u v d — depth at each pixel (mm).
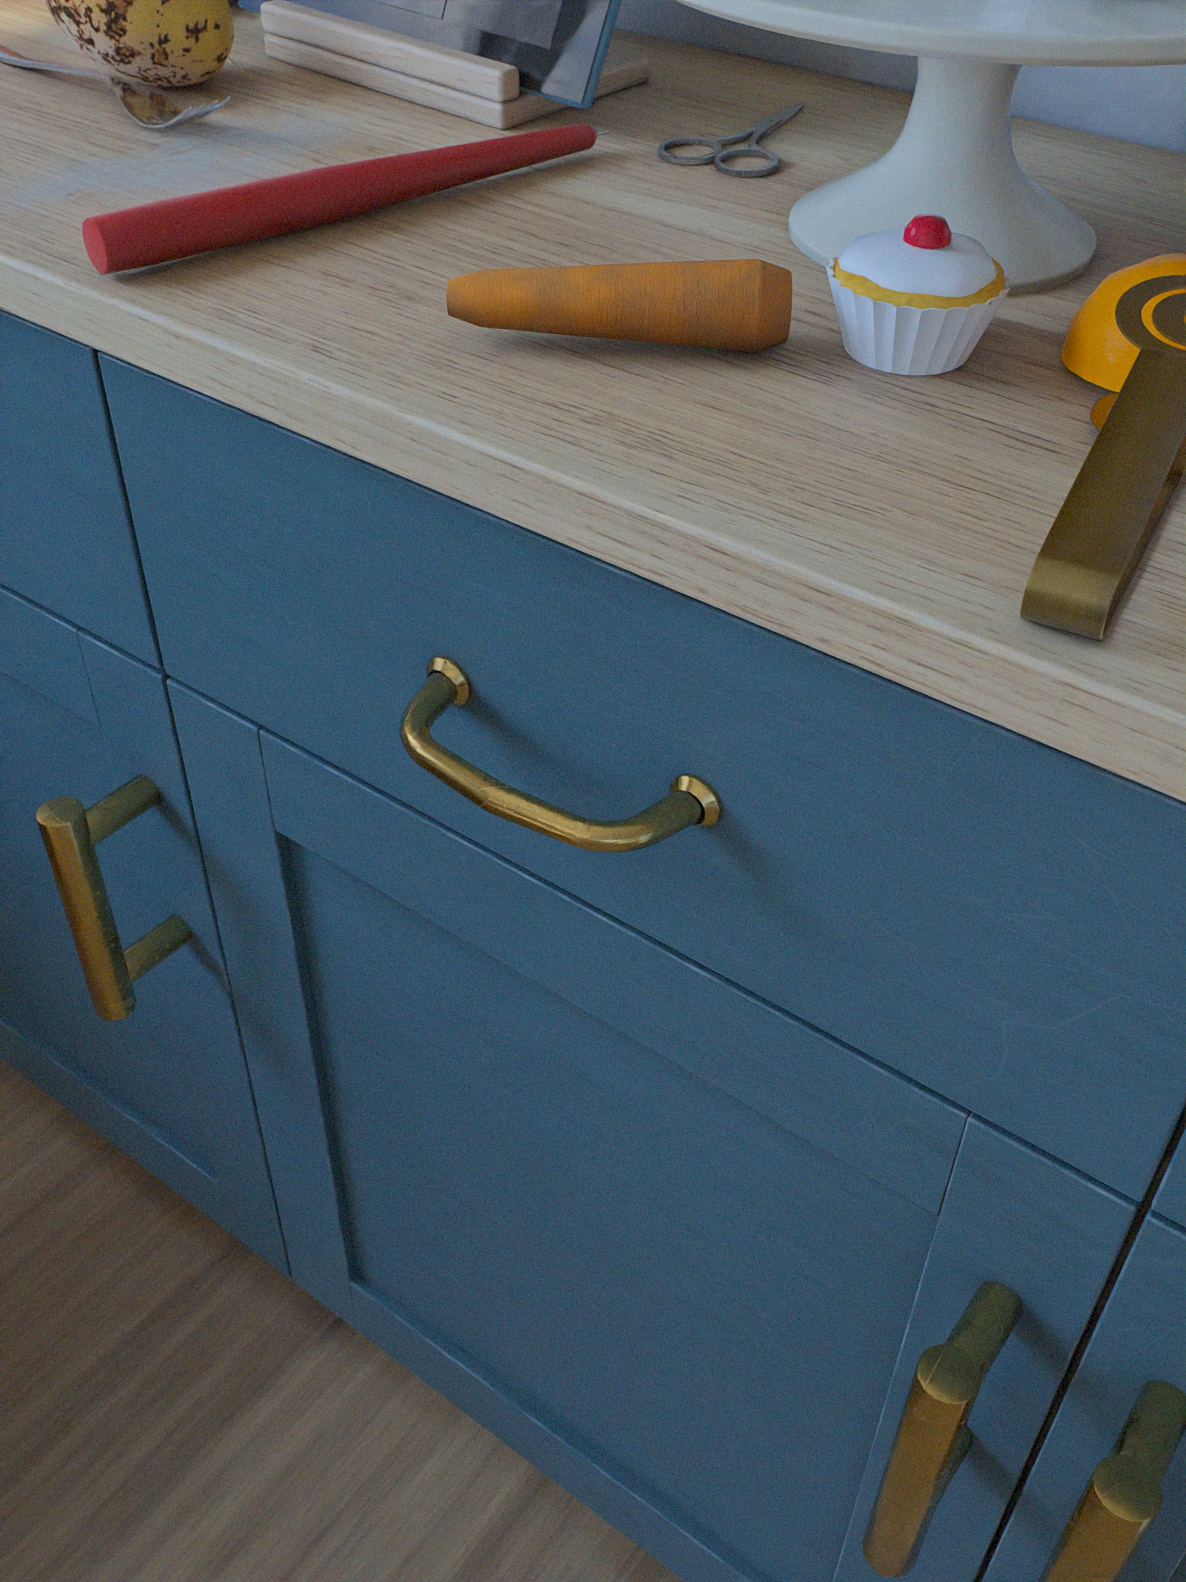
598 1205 720
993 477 466
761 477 463
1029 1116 492
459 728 570
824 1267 629
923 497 456
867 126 720
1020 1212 521
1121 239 617
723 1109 613
